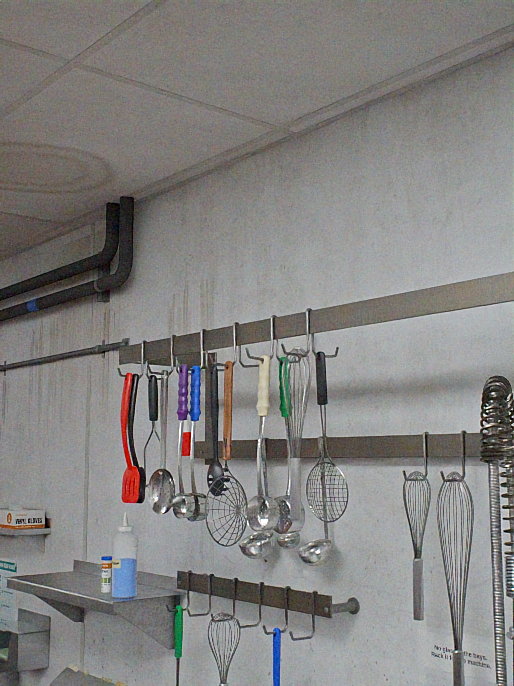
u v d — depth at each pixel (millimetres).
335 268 2221
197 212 2716
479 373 1857
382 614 2007
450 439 1856
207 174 2687
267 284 2424
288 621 2246
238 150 2486
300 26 1778
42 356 3459
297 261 2336
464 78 1954
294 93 2102
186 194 2771
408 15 1734
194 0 1677
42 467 3380
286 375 1944
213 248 2634
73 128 2321
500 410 1448
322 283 2254
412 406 1990
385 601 2003
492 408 1414
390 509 2015
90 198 2940
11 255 3741
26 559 3419
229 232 2579
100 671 2928
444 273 1951
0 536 3620
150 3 1684
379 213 2120
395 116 2106
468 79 1945
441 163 1984
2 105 2169
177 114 2228
